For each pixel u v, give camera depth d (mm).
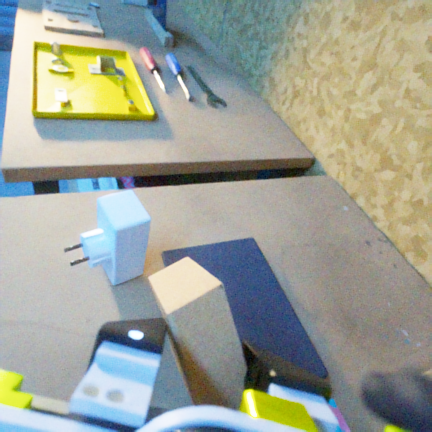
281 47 775
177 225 455
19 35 766
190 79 829
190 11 1271
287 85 769
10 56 2497
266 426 90
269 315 374
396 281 484
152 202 476
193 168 587
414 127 499
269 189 571
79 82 670
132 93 693
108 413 94
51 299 337
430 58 467
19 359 291
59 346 307
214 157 601
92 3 1076
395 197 540
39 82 632
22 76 638
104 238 325
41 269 358
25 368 287
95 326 328
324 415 114
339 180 649
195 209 488
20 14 858
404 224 530
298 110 742
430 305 466
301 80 722
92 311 338
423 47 474
